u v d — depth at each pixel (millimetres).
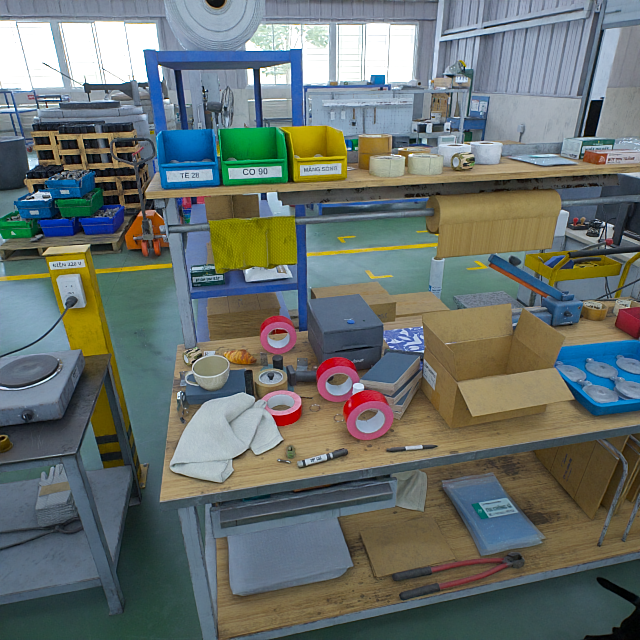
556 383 1293
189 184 1264
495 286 4350
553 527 1779
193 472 1173
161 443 2526
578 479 1864
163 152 1381
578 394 1422
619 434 1337
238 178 1281
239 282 1938
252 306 2370
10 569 1665
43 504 1797
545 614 1702
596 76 6099
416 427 1338
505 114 8049
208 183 1273
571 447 1895
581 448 1843
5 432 1462
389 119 6677
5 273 4793
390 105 6599
